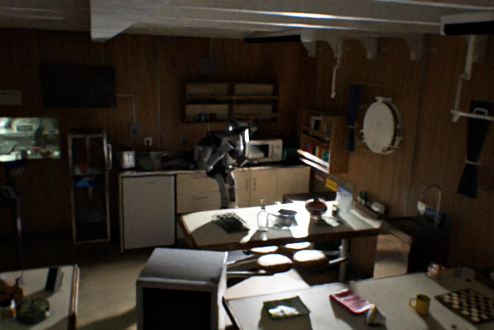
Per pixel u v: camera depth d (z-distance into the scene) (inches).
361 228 149.07
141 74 199.07
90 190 198.52
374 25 104.46
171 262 111.01
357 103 166.65
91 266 179.17
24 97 186.59
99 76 190.20
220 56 208.23
